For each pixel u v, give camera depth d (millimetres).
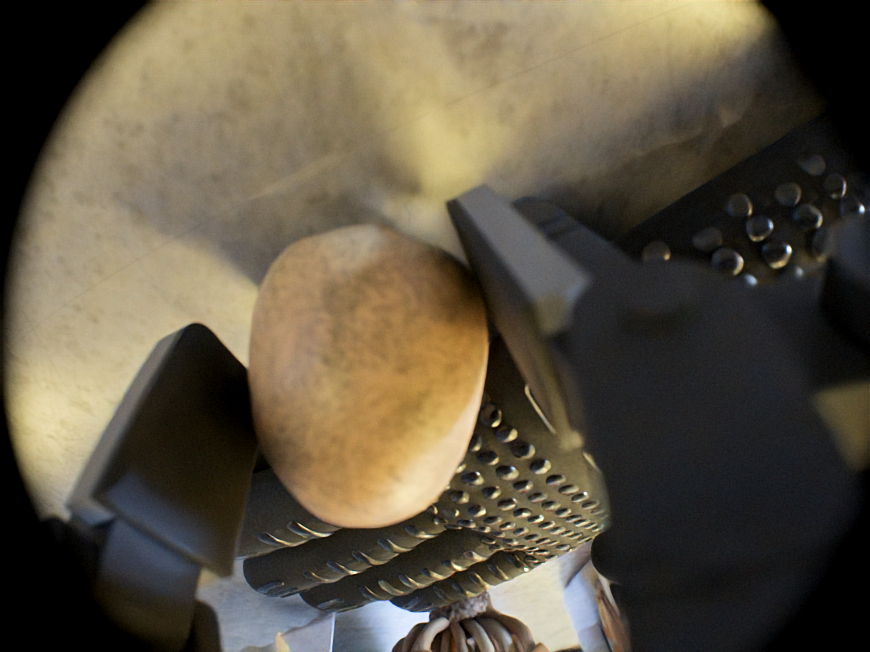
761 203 63
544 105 74
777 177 63
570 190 86
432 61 65
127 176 65
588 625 235
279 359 51
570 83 72
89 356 85
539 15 64
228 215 74
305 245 57
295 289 52
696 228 67
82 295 76
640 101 76
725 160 88
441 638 212
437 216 83
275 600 190
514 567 144
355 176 75
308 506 57
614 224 94
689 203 71
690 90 76
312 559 125
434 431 53
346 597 147
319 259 53
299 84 63
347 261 52
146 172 65
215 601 180
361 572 131
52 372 85
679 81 75
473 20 62
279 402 51
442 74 67
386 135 71
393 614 235
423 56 65
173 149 64
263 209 75
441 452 55
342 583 147
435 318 51
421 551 134
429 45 64
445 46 64
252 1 54
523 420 84
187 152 65
